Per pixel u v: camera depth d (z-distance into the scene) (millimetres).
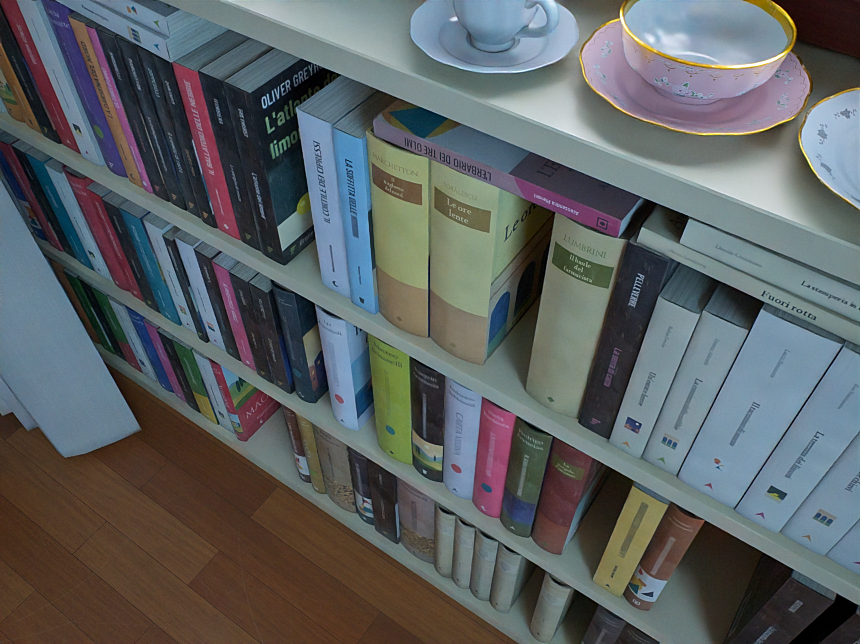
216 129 725
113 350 1409
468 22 500
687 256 499
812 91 502
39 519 1236
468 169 561
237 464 1302
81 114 868
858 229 416
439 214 619
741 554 893
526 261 699
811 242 421
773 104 473
